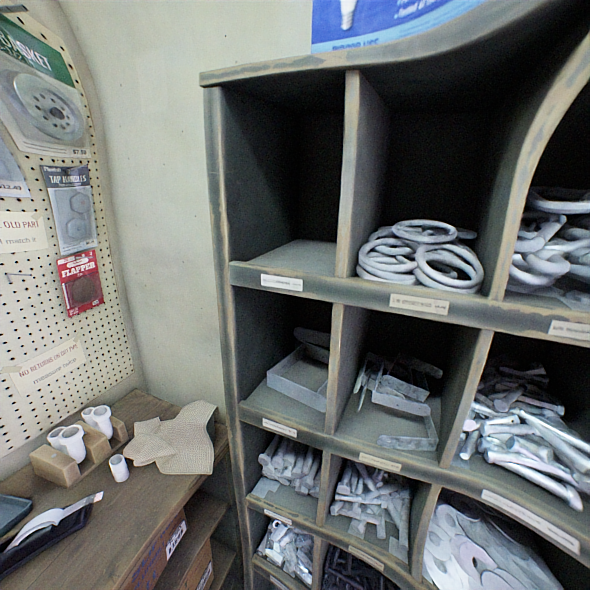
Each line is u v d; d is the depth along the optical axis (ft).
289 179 2.162
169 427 3.088
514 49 1.037
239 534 4.124
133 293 3.661
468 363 1.376
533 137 0.966
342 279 1.406
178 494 2.631
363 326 2.158
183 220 2.975
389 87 1.335
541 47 1.083
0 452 2.707
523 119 1.063
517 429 1.527
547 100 0.939
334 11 1.143
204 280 3.117
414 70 1.092
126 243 3.429
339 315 1.488
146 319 3.717
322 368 2.440
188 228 2.981
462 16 0.933
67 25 2.766
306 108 1.915
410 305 1.311
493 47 0.988
